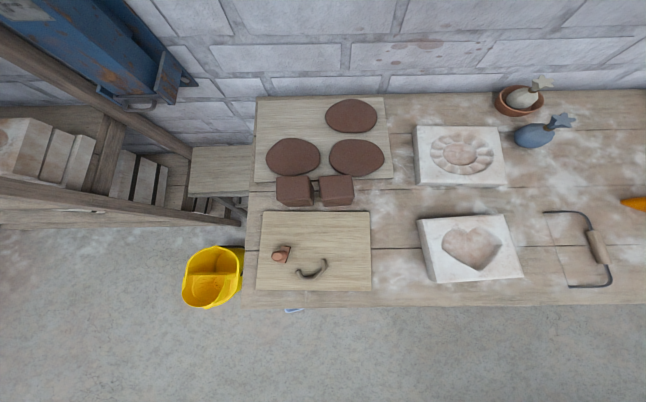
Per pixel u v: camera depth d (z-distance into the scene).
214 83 0.558
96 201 0.535
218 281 1.149
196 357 1.167
